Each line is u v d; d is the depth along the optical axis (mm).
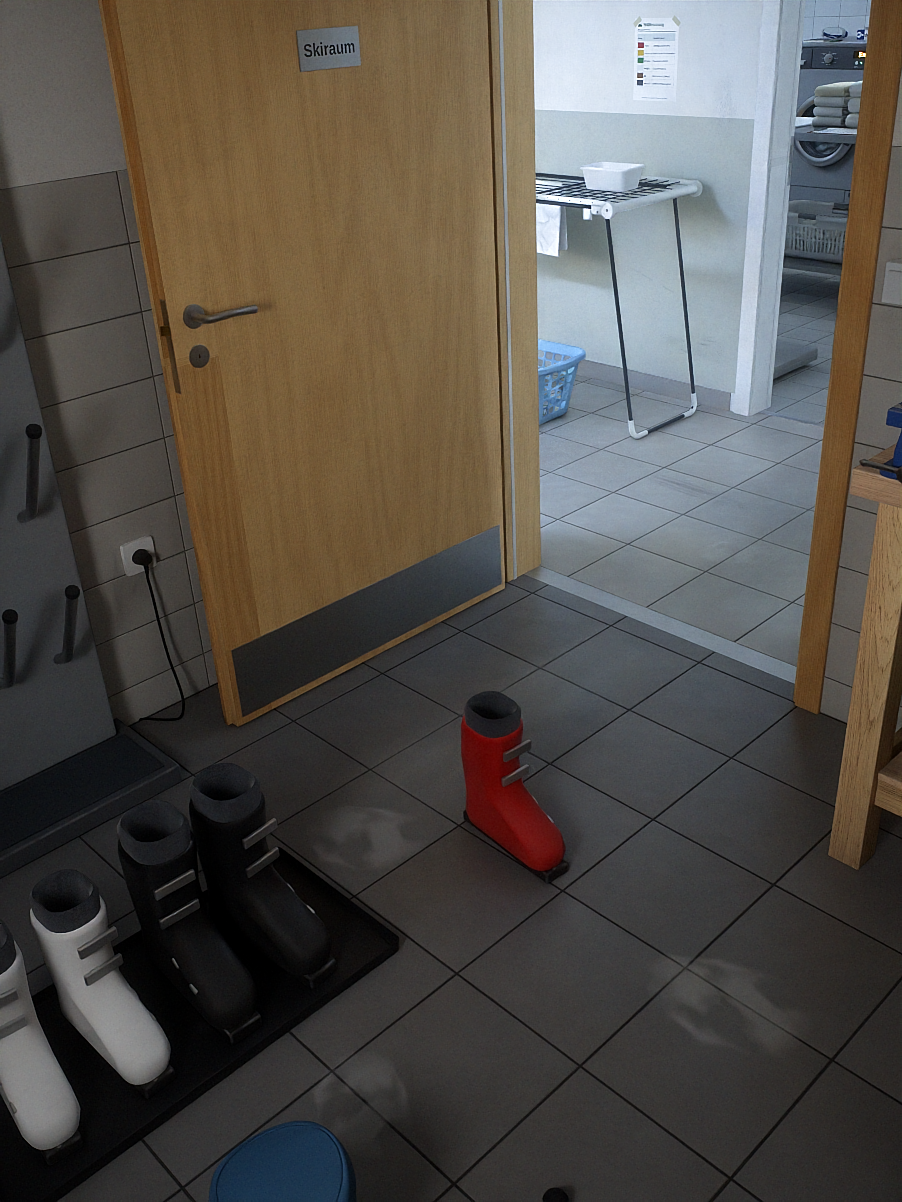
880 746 2185
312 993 2113
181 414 2499
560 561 3634
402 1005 2082
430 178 2759
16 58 2225
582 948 2182
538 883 2346
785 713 2834
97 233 2454
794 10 4043
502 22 2796
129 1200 1767
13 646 2372
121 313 2553
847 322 2377
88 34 2308
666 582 3473
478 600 3406
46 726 2654
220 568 2689
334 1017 2066
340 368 2752
